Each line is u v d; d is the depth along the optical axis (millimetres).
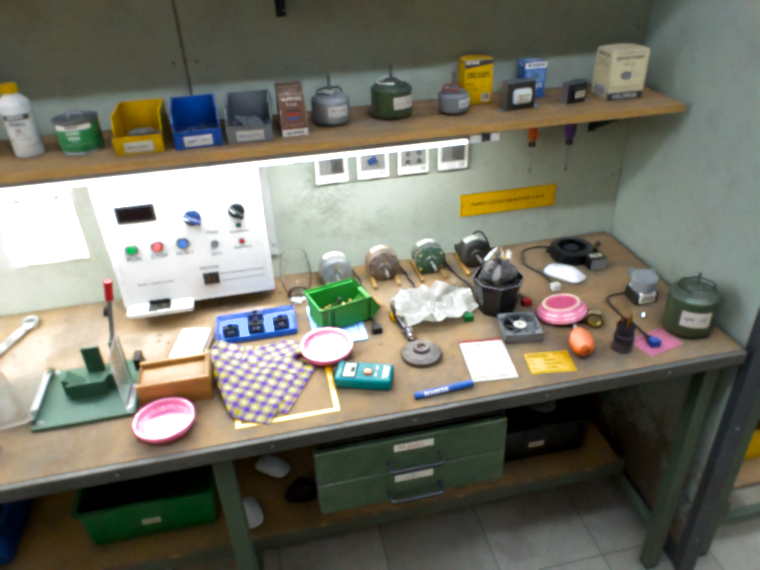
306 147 1379
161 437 1234
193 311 1669
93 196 1425
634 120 1786
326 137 1403
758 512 1894
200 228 1521
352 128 1452
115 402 1356
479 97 1577
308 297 1557
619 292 1682
